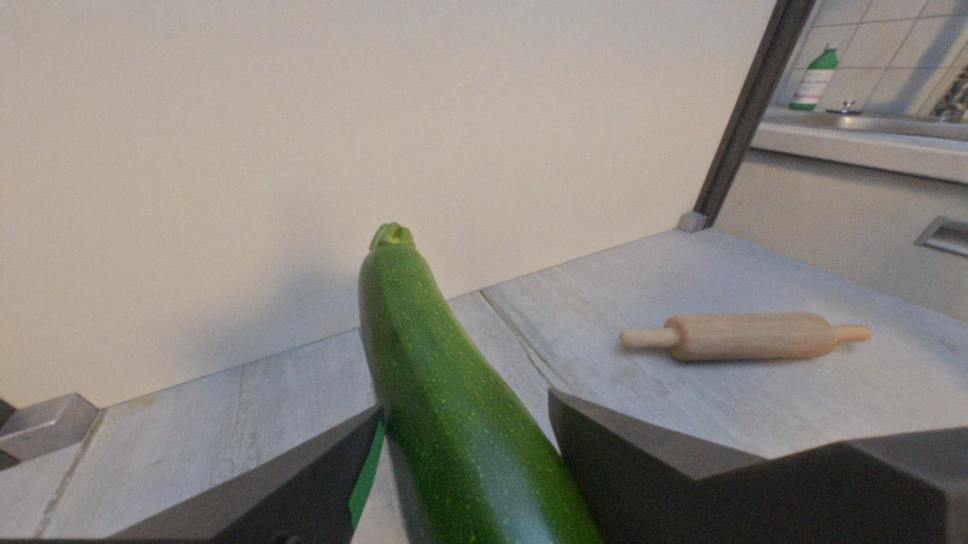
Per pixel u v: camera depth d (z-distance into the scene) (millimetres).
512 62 259
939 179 420
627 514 57
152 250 207
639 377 268
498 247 355
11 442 198
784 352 266
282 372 270
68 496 191
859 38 797
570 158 341
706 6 328
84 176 176
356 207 257
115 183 183
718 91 406
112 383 234
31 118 157
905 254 472
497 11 235
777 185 587
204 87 181
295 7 183
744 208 644
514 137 295
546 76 280
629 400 249
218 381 262
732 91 420
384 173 254
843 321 330
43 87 154
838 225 528
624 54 308
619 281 391
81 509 185
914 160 432
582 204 388
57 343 207
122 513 184
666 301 358
